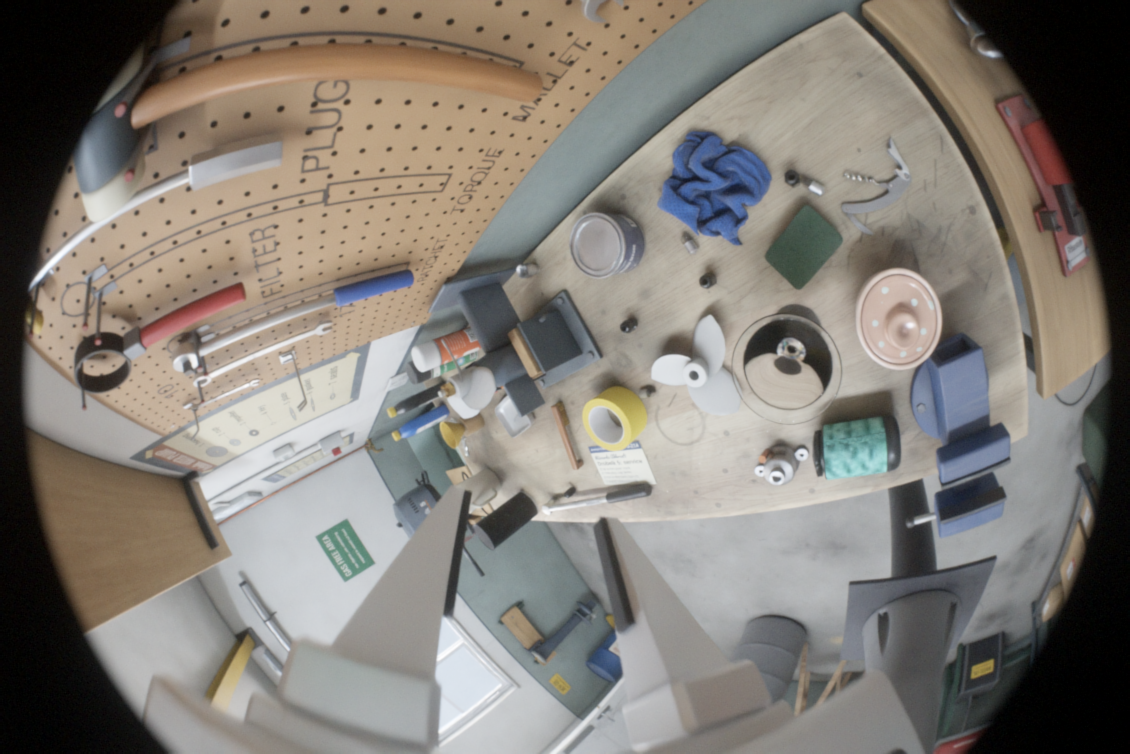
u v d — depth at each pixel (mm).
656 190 441
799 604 1434
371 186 245
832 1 108
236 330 251
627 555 70
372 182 241
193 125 61
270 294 273
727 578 1766
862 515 1074
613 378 639
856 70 167
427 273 483
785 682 1129
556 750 1365
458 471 1796
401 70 118
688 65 267
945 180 157
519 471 1026
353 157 198
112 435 151
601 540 77
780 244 335
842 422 376
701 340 472
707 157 350
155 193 61
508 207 464
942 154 142
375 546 2029
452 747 1555
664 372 527
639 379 600
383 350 745
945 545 729
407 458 2419
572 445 800
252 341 317
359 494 2093
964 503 178
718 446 538
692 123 357
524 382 623
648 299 527
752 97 285
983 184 187
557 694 2331
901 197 217
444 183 305
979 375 161
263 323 277
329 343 485
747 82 277
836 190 277
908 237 231
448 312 768
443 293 551
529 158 336
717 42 226
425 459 2406
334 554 1811
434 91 180
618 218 454
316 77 88
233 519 1395
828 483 414
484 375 520
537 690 2251
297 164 164
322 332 403
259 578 1370
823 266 330
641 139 422
